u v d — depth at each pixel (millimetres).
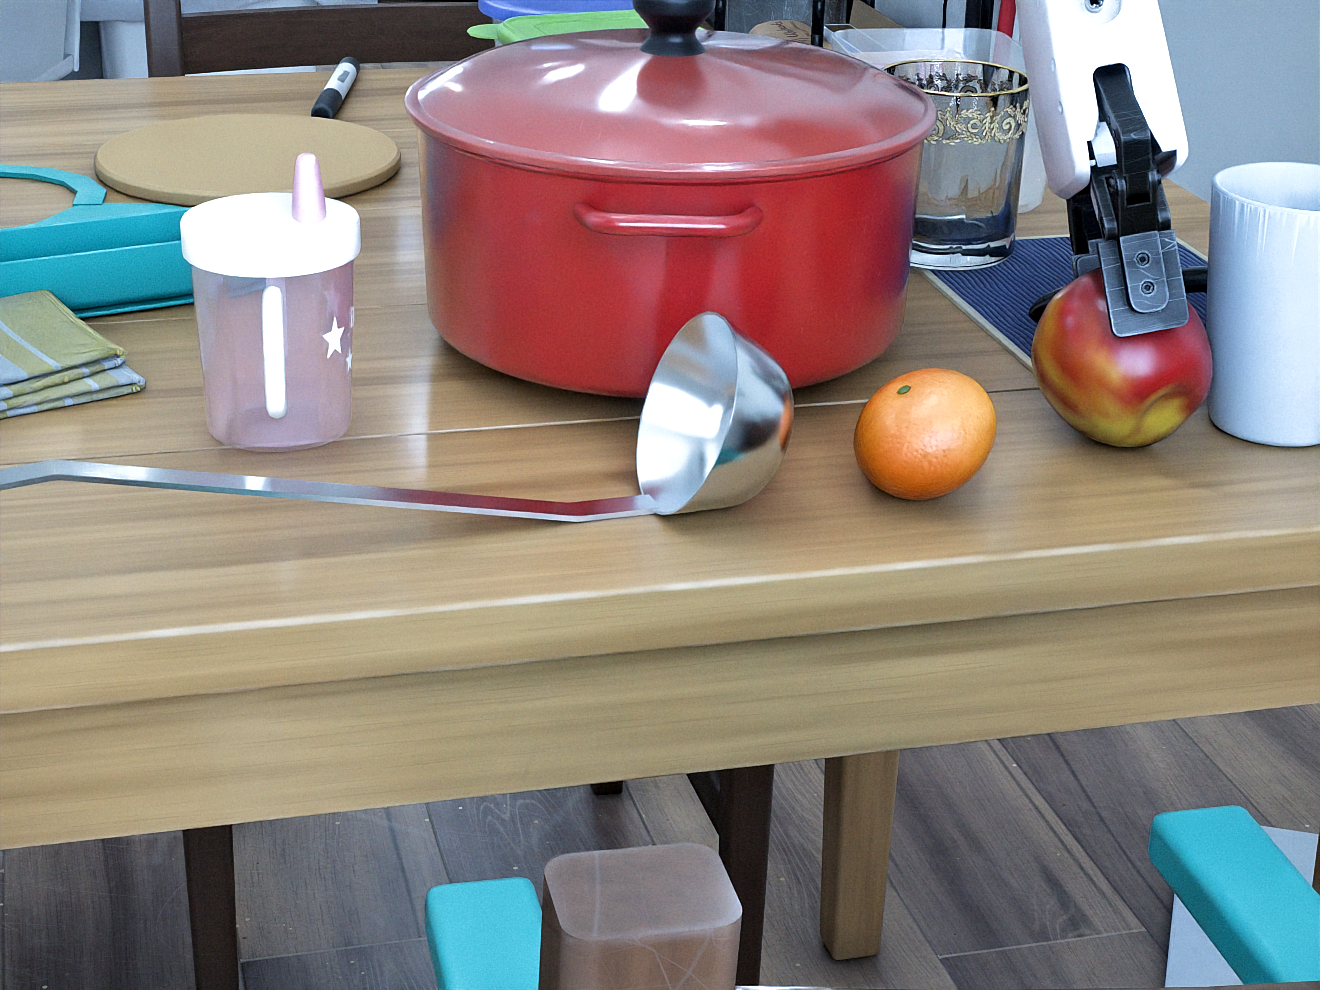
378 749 921
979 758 2256
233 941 1640
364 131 1427
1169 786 2215
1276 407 999
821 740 972
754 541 907
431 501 899
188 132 1415
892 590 894
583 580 871
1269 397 997
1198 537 922
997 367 1095
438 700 919
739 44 1091
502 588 863
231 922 1633
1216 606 997
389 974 1906
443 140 1006
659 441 959
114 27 3438
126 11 3416
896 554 899
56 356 1037
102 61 3604
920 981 1915
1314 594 1007
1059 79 954
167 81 1576
